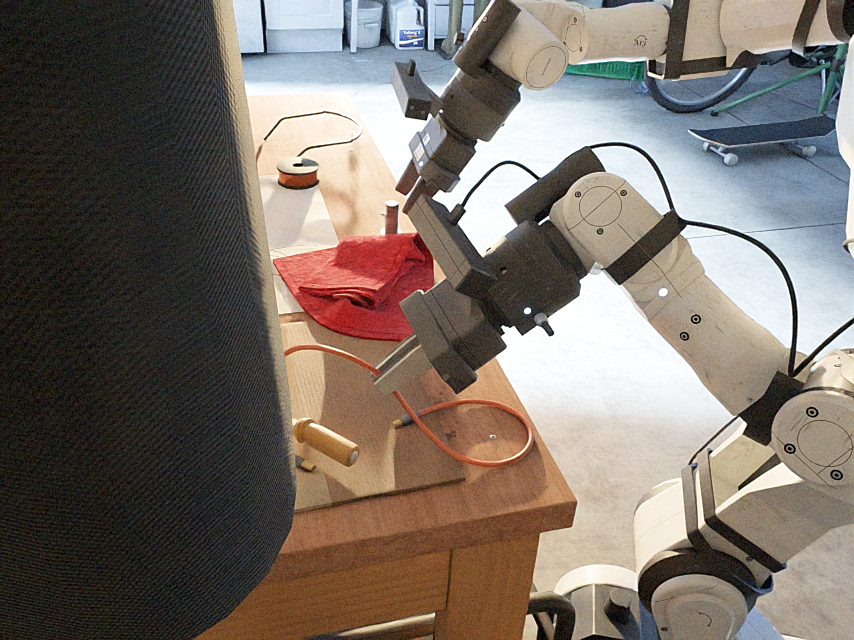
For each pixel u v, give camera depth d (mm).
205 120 147
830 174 3686
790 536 956
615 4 5524
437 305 755
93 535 172
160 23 128
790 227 3215
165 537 183
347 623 761
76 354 143
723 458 1027
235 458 190
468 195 696
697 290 689
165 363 157
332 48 5007
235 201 164
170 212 144
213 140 151
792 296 609
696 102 4297
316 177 1301
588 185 694
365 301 980
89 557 175
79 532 170
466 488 755
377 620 770
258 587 700
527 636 1613
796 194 3485
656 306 693
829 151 3927
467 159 1042
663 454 2075
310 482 746
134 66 126
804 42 961
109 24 120
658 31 1044
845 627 1669
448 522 719
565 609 1053
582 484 1972
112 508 169
